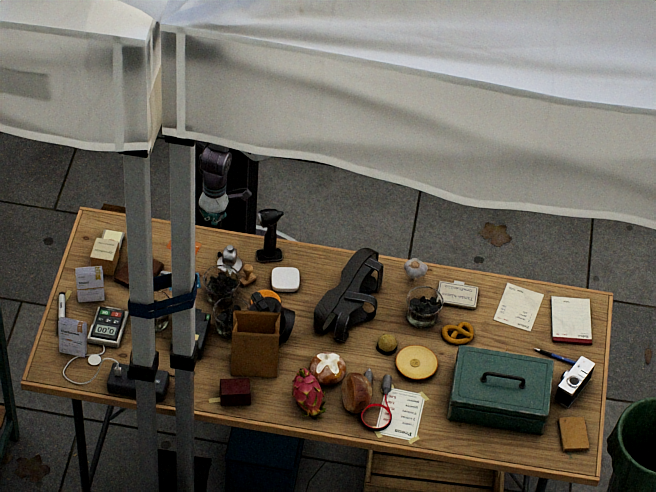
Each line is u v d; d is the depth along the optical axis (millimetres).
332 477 5096
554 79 3184
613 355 5453
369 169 3400
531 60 3196
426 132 3288
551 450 4320
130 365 3986
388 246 5689
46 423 5155
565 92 3173
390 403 4384
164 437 5150
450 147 3297
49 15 3181
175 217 3632
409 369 4451
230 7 3201
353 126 3319
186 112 3362
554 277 5647
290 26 3196
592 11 3248
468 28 3223
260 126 3349
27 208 5701
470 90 3188
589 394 4440
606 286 5635
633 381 5390
